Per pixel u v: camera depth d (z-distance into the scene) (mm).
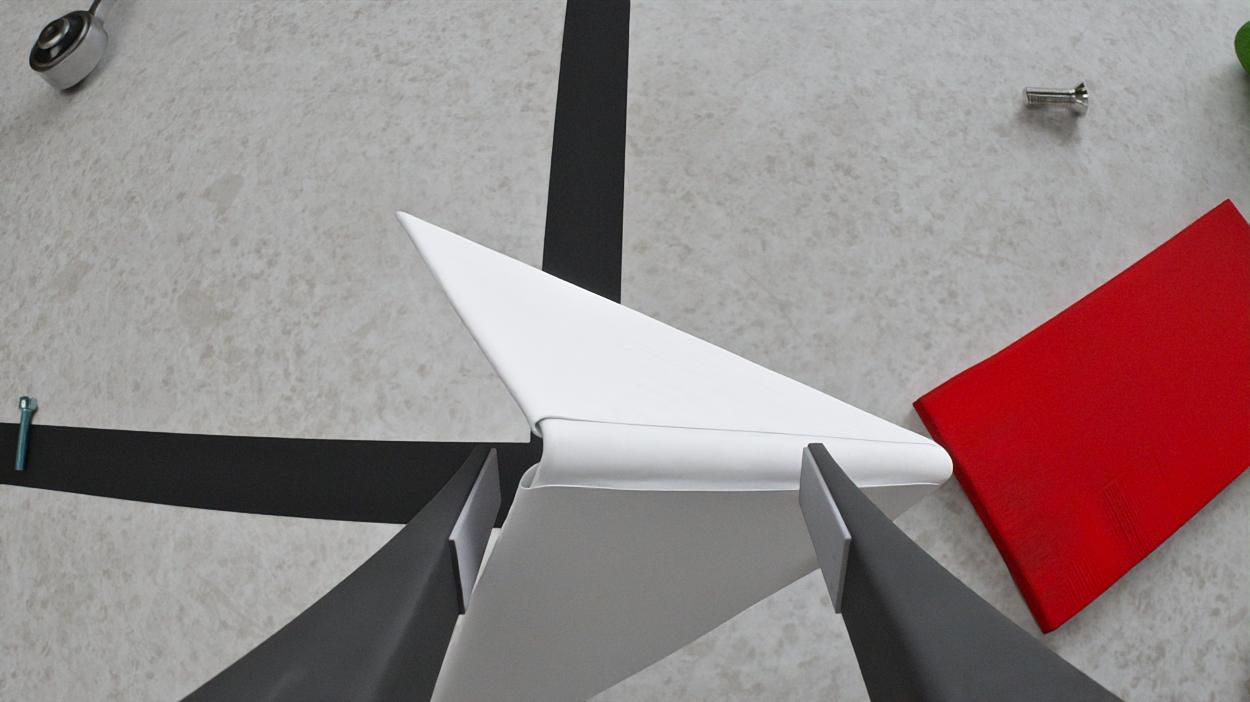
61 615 264
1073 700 81
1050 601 231
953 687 87
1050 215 294
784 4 345
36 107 381
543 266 303
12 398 305
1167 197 293
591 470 143
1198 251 273
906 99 320
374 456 280
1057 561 236
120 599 266
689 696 242
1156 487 241
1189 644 226
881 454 193
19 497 286
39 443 295
